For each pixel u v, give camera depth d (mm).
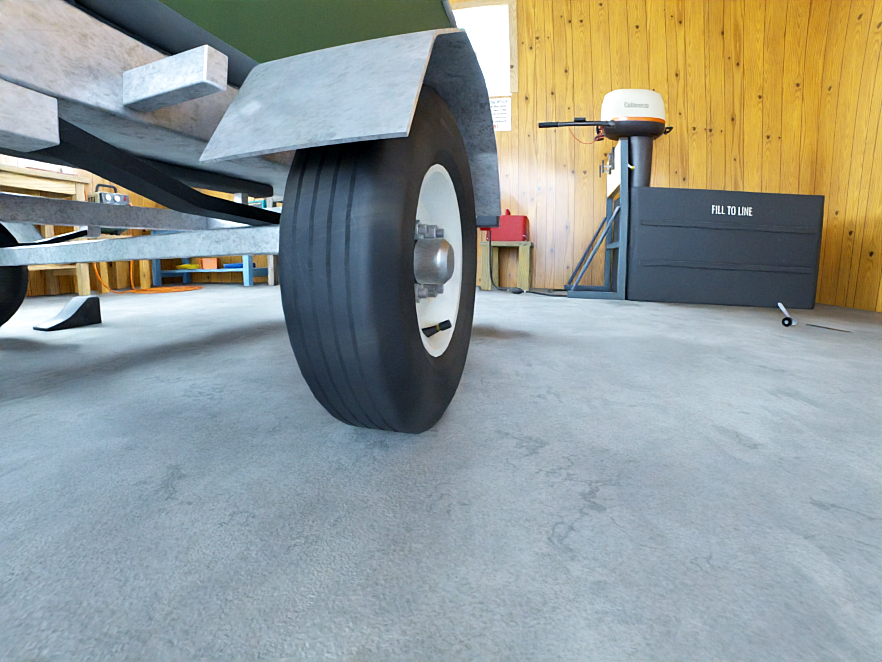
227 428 485
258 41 549
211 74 272
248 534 288
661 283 2131
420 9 881
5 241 982
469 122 585
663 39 2572
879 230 1862
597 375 739
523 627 210
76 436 423
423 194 495
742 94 2486
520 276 2722
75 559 237
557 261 3042
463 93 536
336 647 194
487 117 571
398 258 324
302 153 328
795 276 1917
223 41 497
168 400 570
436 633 207
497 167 648
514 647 196
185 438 447
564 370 776
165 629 193
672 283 2115
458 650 195
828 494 312
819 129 2324
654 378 712
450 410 570
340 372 347
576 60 2767
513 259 3127
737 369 756
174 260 3894
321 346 336
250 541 280
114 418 486
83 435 427
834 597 209
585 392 643
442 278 482
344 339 327
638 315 1582
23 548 242
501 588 242
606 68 2720
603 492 353
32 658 173
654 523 300
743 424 484
